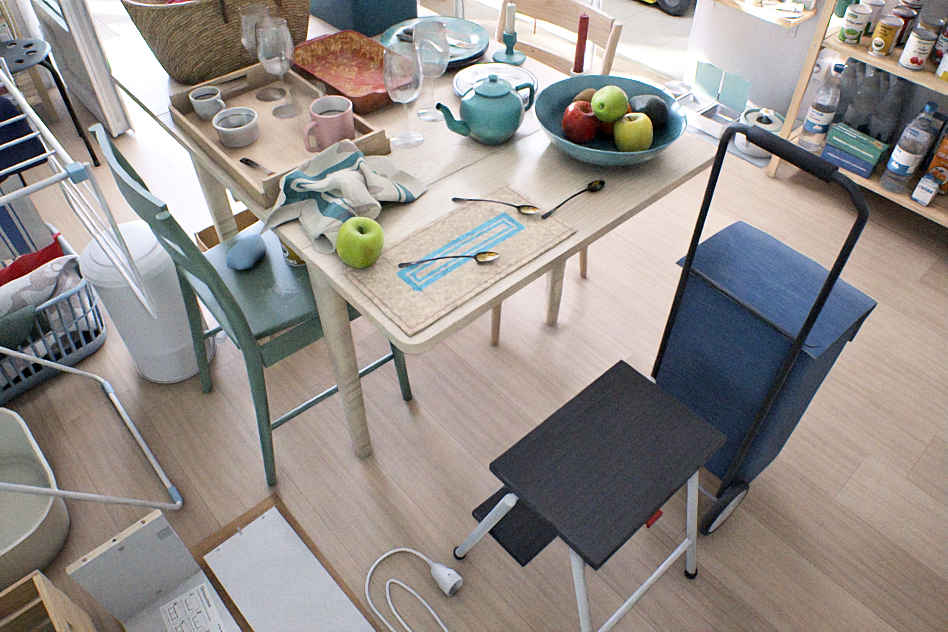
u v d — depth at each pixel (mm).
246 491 1641
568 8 1686
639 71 3171
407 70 1519
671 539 1562
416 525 1585
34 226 1416
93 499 1371
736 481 1511
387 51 1547
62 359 1863
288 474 1675
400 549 1536
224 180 1280
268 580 1468
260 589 1453
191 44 1432
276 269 1524
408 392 1809
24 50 2339
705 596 1468
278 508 1606
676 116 1324
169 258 1648
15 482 1641
